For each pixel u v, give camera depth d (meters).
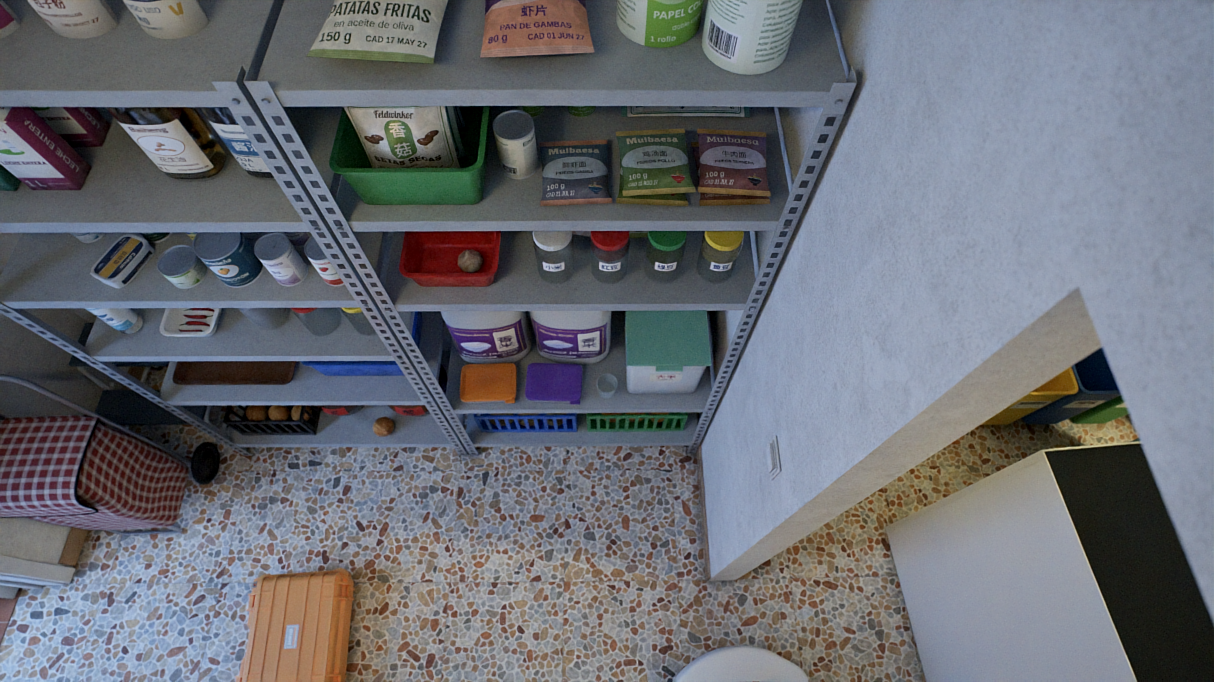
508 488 2.512
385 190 1.197
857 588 2.362
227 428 2.601
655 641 2.271
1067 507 1.524
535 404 2.145
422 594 2.328
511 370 2.131
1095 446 1.591
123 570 2.345
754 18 0.890
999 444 2.626
